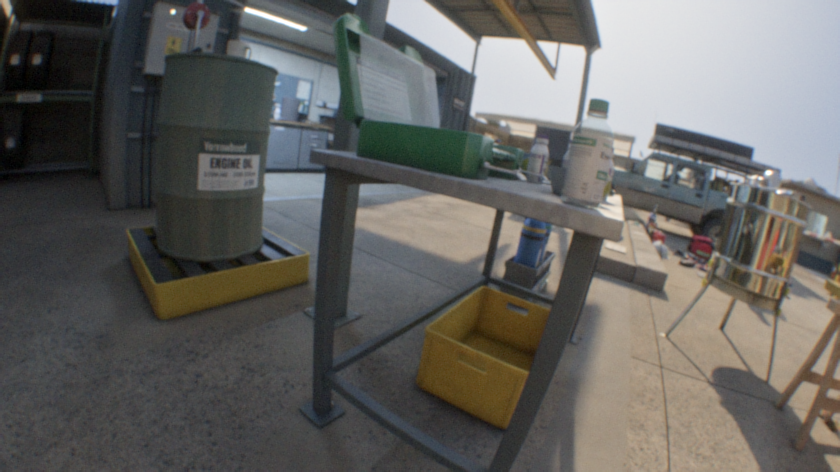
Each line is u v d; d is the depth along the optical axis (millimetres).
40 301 813
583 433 883
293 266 1572
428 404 973
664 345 1493
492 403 898
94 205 2030
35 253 1092
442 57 5297
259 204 1518
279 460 659
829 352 1283
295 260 1574
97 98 3067
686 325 1767
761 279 1153
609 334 1583
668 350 1440
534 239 1757
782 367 1197
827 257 6091
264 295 1443
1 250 947
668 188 6275
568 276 437
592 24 4250
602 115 395
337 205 706
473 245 2922
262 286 1438
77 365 658
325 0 3168
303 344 1159
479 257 2604
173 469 522
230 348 1025
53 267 1062
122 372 730
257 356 1026
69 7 1962
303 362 1059
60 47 2359
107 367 718
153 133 2178
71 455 396
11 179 2063
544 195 487
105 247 1442
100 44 2380
